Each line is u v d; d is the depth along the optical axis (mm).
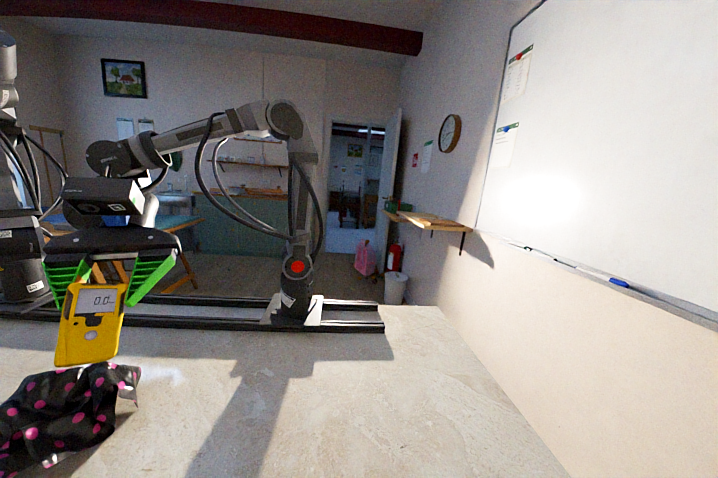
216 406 304
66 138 2994
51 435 208
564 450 698
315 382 359
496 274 1094
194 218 2022
